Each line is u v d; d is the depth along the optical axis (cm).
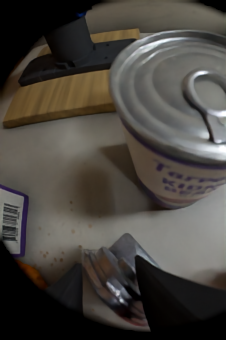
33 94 18.8
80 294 6.1
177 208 13.5
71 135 17.5
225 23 25.3
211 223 13.1
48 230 13.1
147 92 5.2
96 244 12.6
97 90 18.3
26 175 15.5
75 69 19.3
